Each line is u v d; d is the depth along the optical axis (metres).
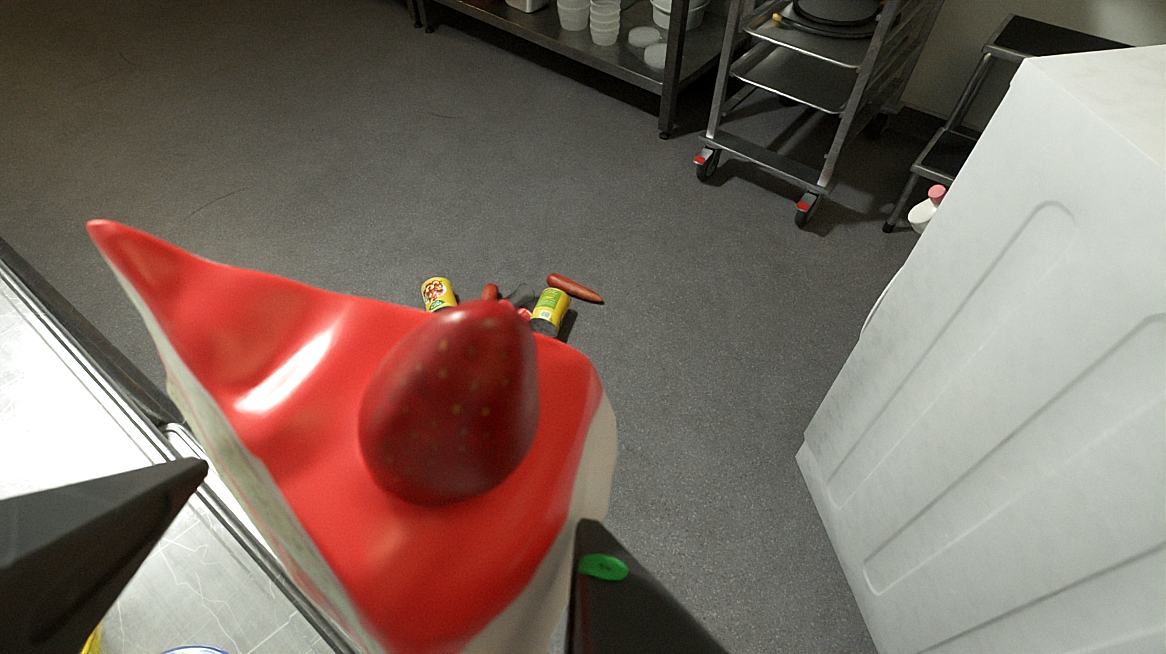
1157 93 0.569
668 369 1.418
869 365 0.954
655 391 1.379
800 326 1.504
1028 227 0.634
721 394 1.376
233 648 0.273
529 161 1.921
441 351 0.066
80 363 0.368
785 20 1.565
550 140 1.994
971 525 0.778
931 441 0.829
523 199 1.803
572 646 0.091
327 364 0.091
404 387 0.069
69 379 0.363
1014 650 0.735
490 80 2.228
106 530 0.084
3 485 0.321
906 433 0.884
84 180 1.835
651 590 0.091
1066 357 0.607
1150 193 0.510
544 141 1.990
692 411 1.347
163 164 1.889
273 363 0.092
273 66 2.272
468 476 0.077
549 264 1.632
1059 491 0.636
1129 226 0.530
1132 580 0.574
